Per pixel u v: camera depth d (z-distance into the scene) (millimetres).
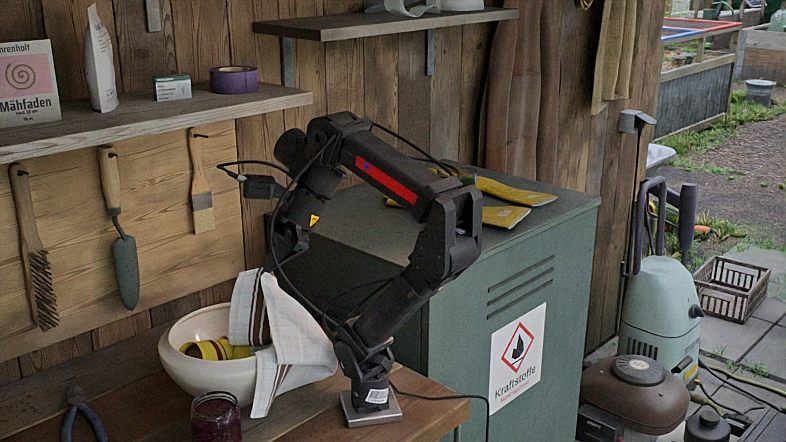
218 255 1577
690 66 6125
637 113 2766
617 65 2506
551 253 1663
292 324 1213
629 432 2195
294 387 1276
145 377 1347
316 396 1292
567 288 1758
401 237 1523
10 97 1098
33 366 1362
